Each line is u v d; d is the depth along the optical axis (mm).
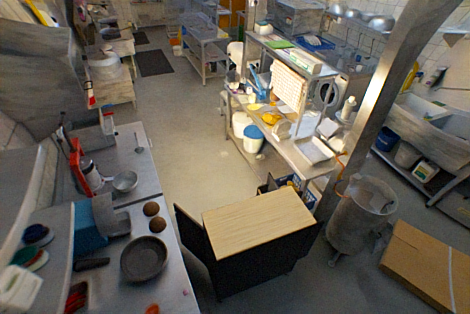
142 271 1370
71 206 1092
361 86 3821
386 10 3440
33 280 830
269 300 2128
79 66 1784
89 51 4317
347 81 3566
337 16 4186
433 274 2279
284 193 1842
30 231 909
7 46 1342
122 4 7188
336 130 2040
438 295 2167
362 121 1677
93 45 4285
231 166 3307
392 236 2520
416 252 2410
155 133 3738
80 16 3994
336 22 4276
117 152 2108
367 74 3610
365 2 3680
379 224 1825
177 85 4878
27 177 776
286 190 1864
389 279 2303
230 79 3556
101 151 2107
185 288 1346
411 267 2296
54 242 966
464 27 2617
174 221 2657
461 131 2922
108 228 1363
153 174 1947
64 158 1983
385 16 3271
